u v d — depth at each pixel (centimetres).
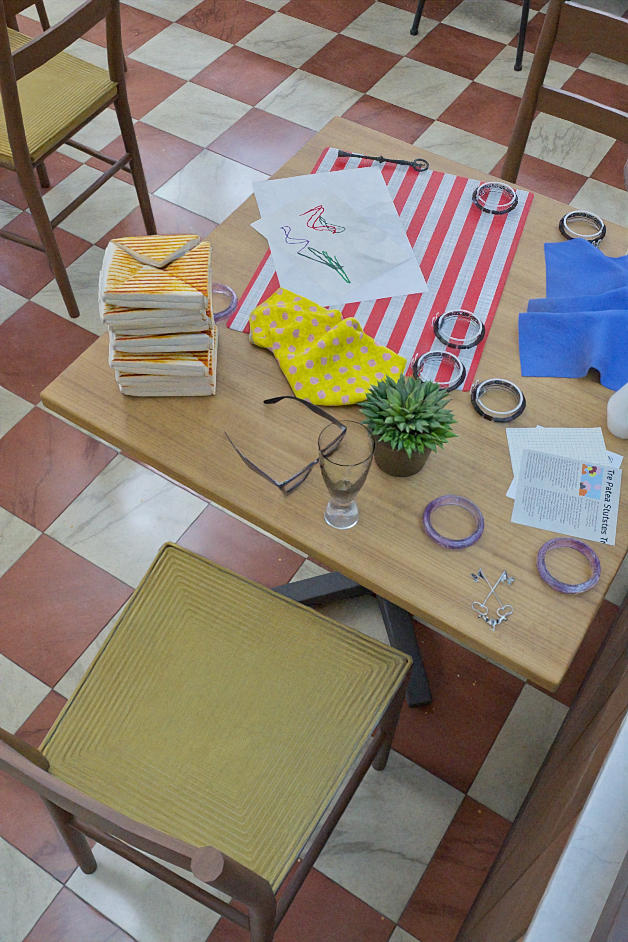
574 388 123.6
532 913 73.1
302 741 124.2
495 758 169.0
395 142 154.4
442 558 108.3
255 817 118.4
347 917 153.4
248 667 130.2
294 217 142.7
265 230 141.0
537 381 124.3
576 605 104.9
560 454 117.1
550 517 111.7
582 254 137.0
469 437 118.7
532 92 174.8
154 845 81.9
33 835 160.4
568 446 117.8
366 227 141.6
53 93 210.0
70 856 158.4
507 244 139.9
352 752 123.6
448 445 117.9
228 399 121.9
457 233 141.2
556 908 70.1
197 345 115.6
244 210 144.0
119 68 210.0
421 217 143.2
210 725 125.4
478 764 168.3
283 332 124.6
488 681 177.6
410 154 152.6
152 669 129.9
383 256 137.8
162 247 113.3
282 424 119.6
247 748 123.6
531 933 69.1
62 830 138.2
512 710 174.3
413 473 114.6
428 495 113.4
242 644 132.3
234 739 124.3
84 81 212.9
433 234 141.0
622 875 69.1
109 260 110.7
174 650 131.5
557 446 117.8
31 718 172.4
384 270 136.1
